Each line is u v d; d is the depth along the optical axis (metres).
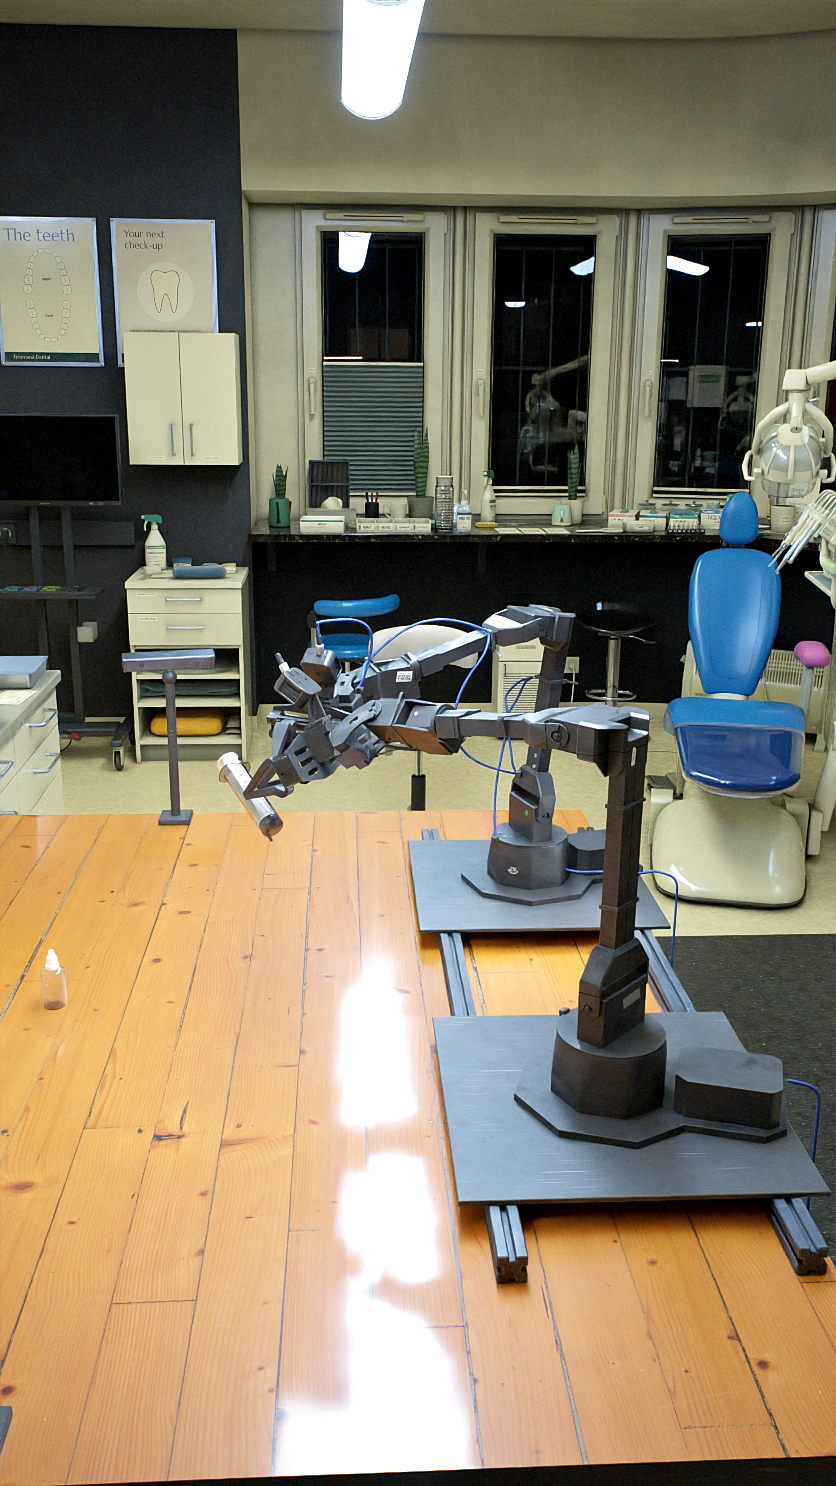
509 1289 1.191
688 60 5.497
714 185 5.616
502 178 5.598
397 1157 1.391
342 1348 1.117
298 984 1.785
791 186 5.527
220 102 5.450
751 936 4.022
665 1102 1.419
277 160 5.526
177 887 2.122
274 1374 1.087
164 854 2.268
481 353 6.179
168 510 5.912
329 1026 1.670
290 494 6.344
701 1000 3.603
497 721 1.410
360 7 3.385
